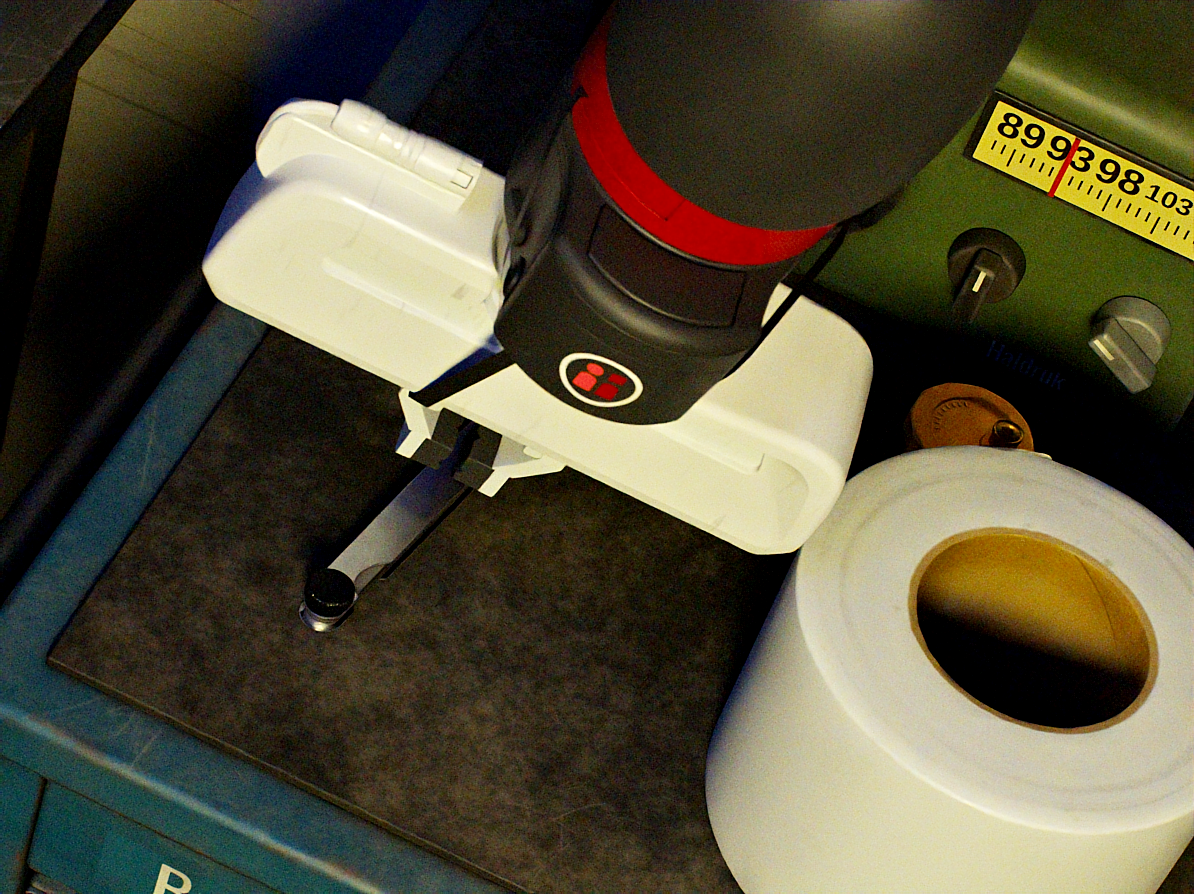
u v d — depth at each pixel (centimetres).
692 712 119.0
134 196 179.7
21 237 170.3
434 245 99.9
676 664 120.2
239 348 125.0
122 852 115.4
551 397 104.2
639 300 92.2
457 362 104.0
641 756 117.2
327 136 99.2
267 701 114.6
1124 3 125.8
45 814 115.7
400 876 112.0
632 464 105.9
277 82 171.0
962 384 124.3
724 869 115.0
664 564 123.0
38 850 117.1
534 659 118.7
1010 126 124.3
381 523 119.4
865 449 129.2
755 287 94.0
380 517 119.5
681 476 105.8
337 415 123.6
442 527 121.4
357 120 98.5
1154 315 127.0
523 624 119.6
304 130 99.3
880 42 85.4
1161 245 125.4
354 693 115.8
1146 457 132.8
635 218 93.0
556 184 94.5
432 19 139.1
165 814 112.6
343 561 118.0
